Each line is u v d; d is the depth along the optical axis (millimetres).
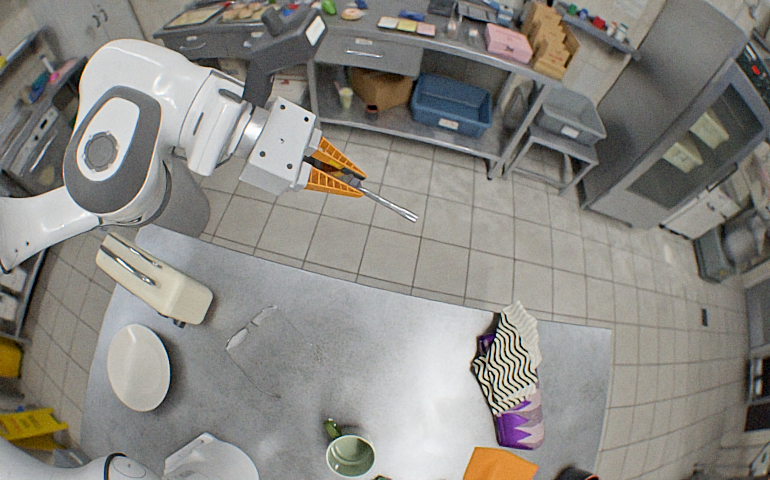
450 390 507
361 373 516
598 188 1573
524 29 1172
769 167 881
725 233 1339
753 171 944
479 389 508
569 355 538
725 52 410
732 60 384
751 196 991
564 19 1077
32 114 880
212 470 315
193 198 1407
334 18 1127
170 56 190
